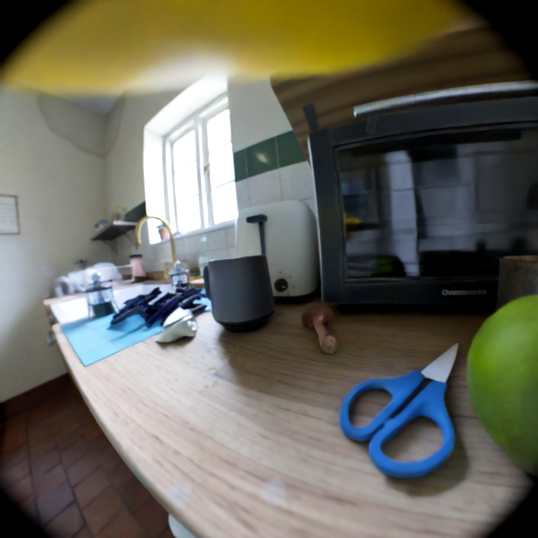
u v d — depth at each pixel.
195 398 0.103
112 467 0.548
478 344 0.052
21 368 0.768
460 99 0.089
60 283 0.660
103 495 0.423
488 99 0.173
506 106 0.088
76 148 1.083
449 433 0.050
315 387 0.106
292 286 0.289
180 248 0.951
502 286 0.087
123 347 0.173
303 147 0.407
